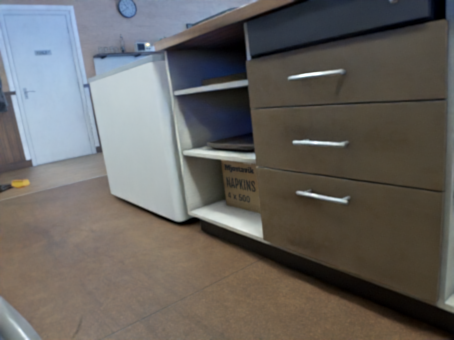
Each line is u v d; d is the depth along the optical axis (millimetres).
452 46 671
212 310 1099
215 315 1072
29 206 2665
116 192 2469
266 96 1089
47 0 4668
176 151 1741
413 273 835
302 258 1233
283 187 1127
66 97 4998
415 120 747
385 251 884
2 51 4420
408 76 736
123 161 2213
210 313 1085
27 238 1960
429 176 752
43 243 1853
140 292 1256
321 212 1025
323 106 930
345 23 813
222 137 1779
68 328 1091
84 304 1219
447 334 860
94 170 3876
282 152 1093
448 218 758
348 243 972
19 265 1608
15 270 1559
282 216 1163
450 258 791
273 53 1058
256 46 1060
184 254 1520
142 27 5532
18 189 3369
